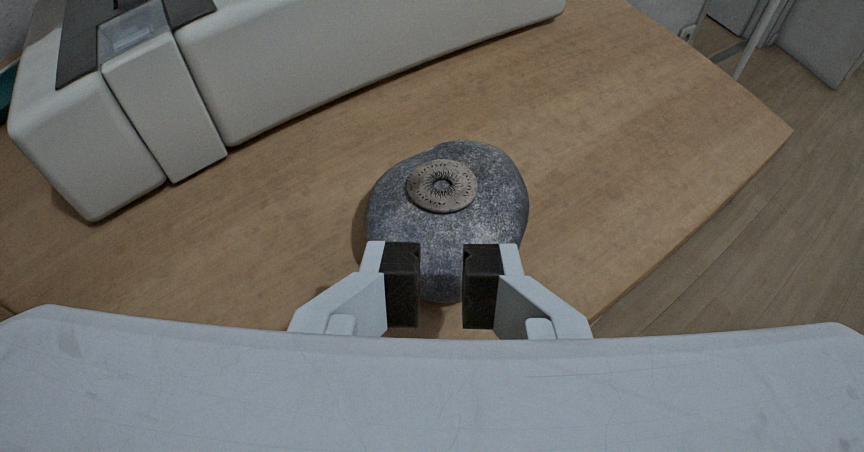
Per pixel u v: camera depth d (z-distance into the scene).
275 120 0.201
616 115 0.224
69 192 0.154
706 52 1.559
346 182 0.196
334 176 0.198
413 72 0.239
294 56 0.182
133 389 0.059
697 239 1.064
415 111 0.222
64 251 0.174
